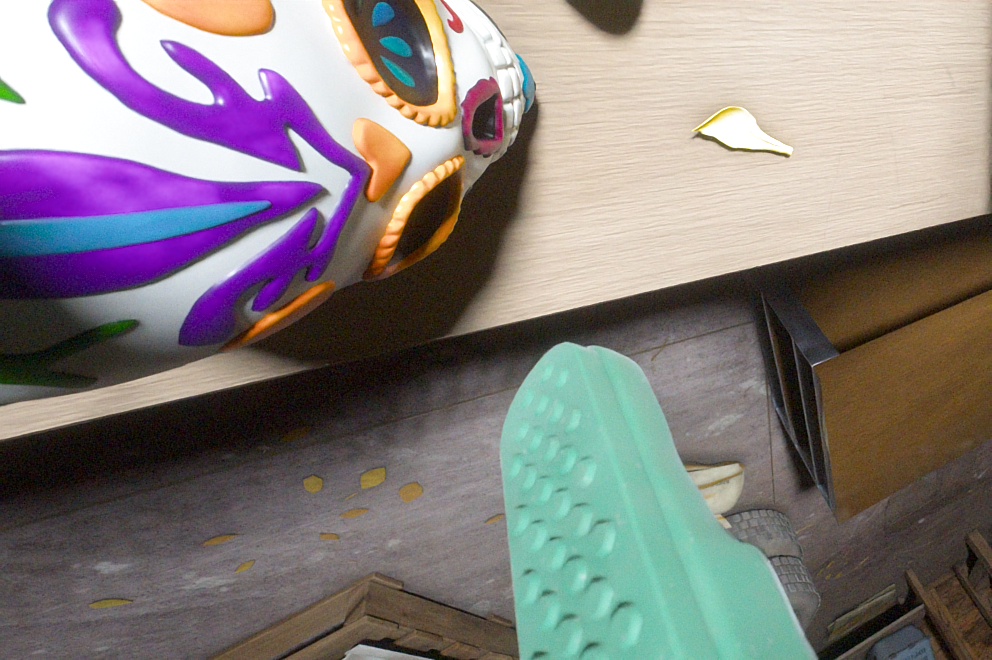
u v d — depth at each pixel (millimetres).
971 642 3581
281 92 63
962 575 3761
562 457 50
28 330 53
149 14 53
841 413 962
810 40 185
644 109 171
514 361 1028
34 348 54
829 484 1166
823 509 2150
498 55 116
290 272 70
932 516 2923
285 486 945
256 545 985
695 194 199
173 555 917
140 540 874
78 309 54
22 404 137
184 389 153
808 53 188
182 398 155
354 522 1062
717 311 1217
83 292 53
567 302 198
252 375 160
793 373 1252
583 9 147
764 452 1673
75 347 56
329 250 75
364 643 1116
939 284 1339
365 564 1139
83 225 51
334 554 1084
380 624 1110
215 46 57
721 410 1439
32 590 837
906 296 1298
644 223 195
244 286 66
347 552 1097
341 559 1100
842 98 206
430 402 990
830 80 199
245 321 71
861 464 1130
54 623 884
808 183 222
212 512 907
